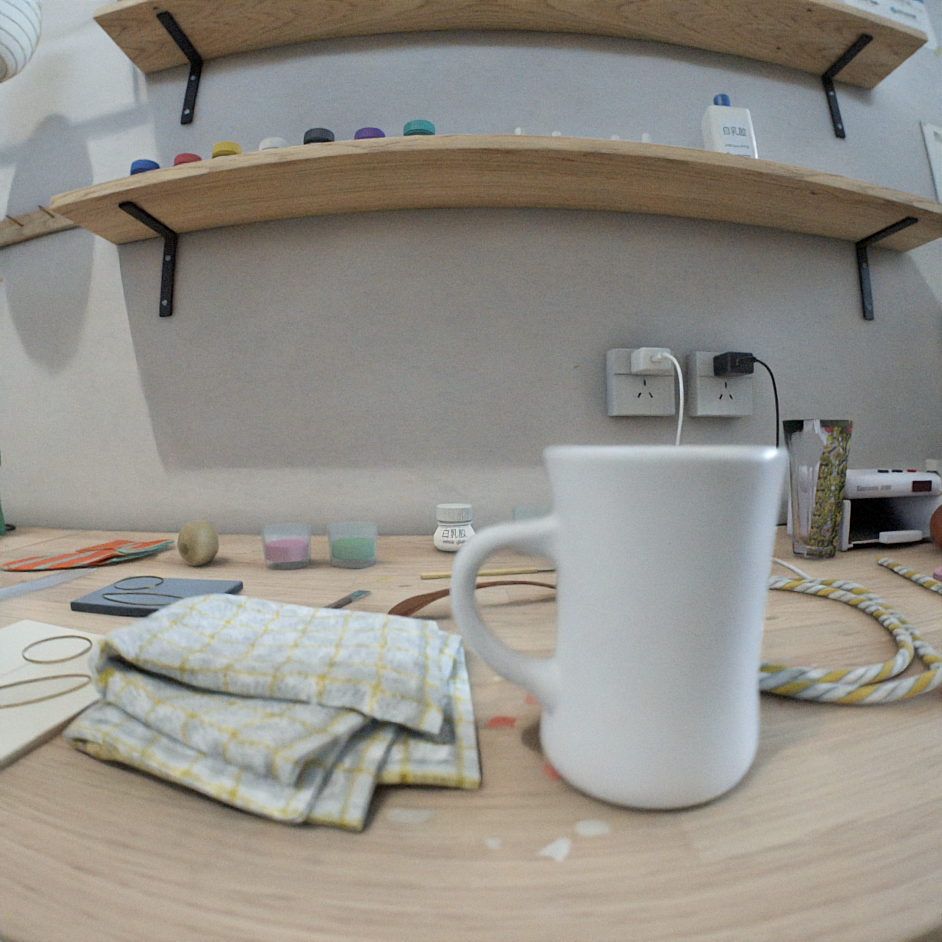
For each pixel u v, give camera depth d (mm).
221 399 686
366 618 267
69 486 693
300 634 242
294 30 620
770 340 678
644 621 147
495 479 691
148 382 684
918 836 106
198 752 158
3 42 480
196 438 689
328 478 691
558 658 178
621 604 150
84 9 643
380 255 674
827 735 173
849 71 616
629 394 650
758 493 140
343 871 124
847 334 677
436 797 162
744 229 669
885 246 656
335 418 687
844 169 661
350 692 185
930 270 669
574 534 163
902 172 659
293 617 265
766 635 290
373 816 151
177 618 223
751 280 674
